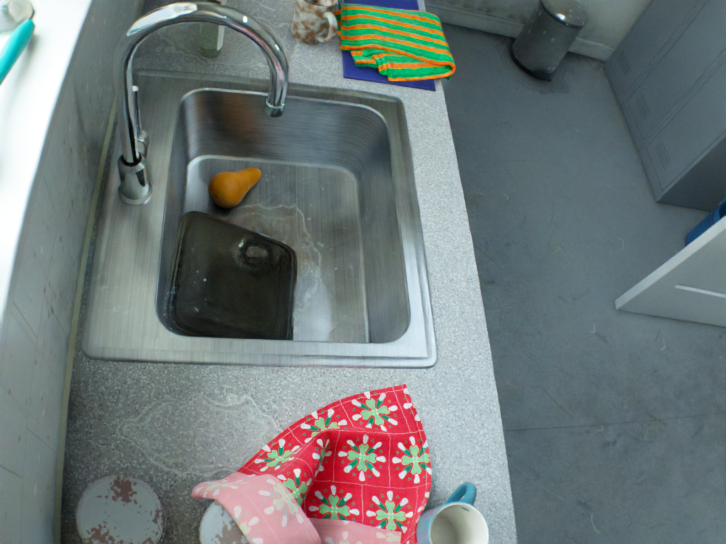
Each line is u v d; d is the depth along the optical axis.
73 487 0.650
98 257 0.789
